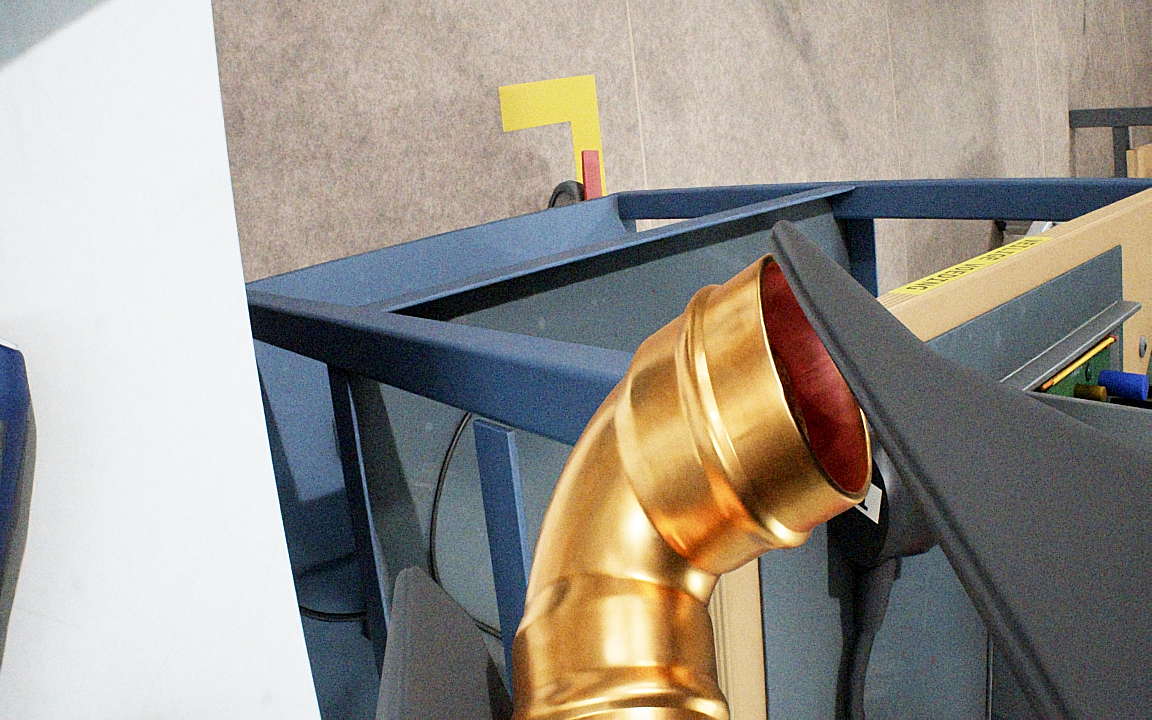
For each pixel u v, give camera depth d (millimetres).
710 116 1320
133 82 232
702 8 1298
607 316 670
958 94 1703
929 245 1667
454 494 607
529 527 643
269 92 951
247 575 261
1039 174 1924
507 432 368
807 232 790
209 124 246
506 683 640
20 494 208
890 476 264
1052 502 58
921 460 68
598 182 1105
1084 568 54
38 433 223
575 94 1181
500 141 1123
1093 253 406
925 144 1642
